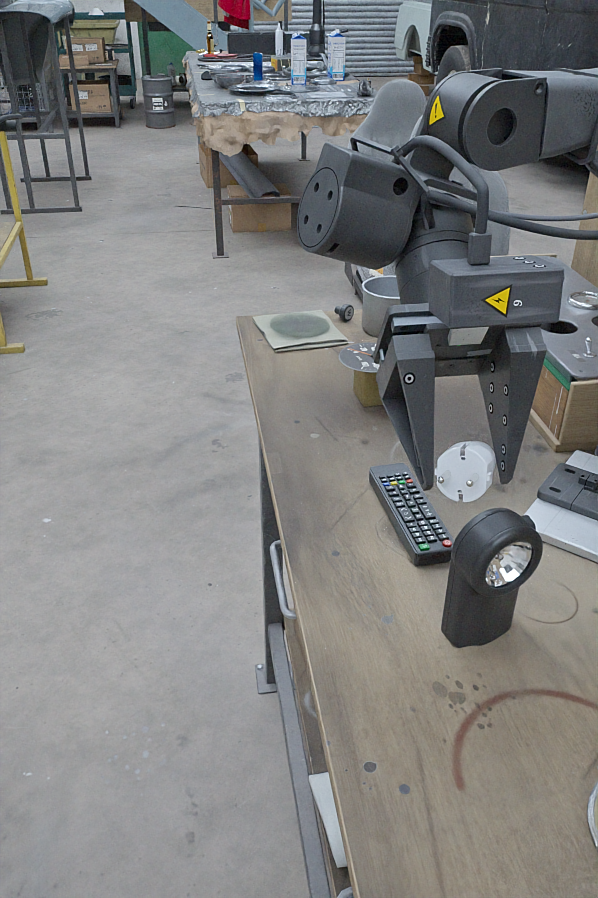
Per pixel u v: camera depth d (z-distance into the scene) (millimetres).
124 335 3395
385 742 616
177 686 1764
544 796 577
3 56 4506
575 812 567
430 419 513
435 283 460
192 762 1598
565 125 536
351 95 4004
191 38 7026
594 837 540
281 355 1214
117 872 1405
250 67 4844
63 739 1643
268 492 1475
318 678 670
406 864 533
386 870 530
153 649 1858
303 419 1046
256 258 4274
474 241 441
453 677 672
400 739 619
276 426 1030
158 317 3567
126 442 2648
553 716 638
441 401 1091
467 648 701
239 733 1658
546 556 809
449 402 1088
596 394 940
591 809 558
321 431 1020
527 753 608
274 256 4304
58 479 2459
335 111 3914
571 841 548
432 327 507
